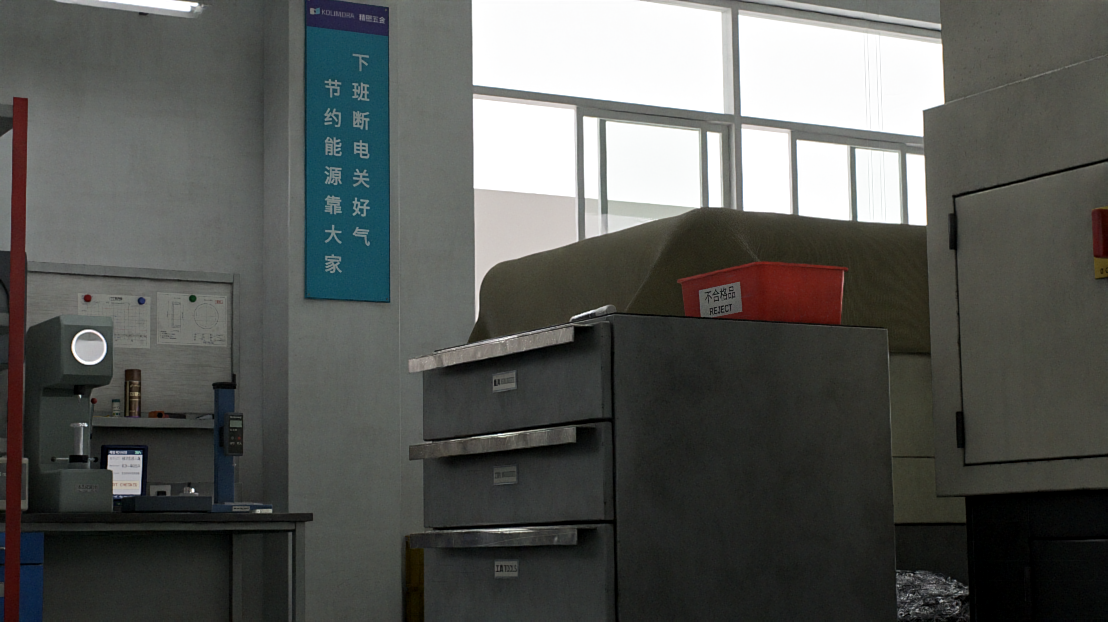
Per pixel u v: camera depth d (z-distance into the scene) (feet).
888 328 18.026
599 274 18.357
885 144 33.986
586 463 9.200
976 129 9.118
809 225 17.787
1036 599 8.784
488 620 9.945
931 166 9.376
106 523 23.802
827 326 9.767
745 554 9.379
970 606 9.148
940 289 9.280
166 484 26.510
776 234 17.548
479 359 9.922
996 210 8.978
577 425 9.099
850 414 9.775
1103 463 8.344
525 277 19.654
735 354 9.477
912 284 18.234
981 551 9.102
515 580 9.726
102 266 26.450
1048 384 8.644
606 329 9.154
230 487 26.133
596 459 9.125
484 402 10.090
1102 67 8.456
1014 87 8.915
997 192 8.978
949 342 9.209
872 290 17.982
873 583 9.730
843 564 9.653
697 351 9.372
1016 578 8.898
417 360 10.521
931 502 18.238
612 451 9.106
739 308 9.887
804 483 9.592
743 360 9.496
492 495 9.970
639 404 9.182
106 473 23.969
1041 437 8.665
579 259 18.796
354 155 27.585
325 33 27.573
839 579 9.632
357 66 27.759
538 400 9.614
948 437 9.184
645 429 9.183
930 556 18.247
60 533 25.695
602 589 9.027
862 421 9.806
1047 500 8.754
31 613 23.232
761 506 9.454
